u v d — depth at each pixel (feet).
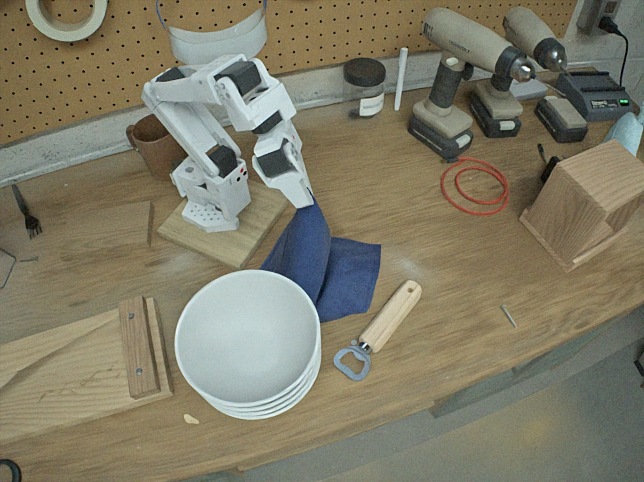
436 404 3.774
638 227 2.099
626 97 2.636
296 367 1.352
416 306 1.830
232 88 1.205
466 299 1.848
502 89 2.392
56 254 1.997
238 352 1.470
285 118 1.358
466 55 1.882
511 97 2.456
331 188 2.254
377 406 1.571
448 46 1.941
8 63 1.731
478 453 4.034
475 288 1.882
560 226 1.856
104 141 2.399
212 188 1.753
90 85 2.011
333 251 1.887
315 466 1.430
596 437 4.040
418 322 1.784
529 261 1.968
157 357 1.621
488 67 1.837
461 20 1.864
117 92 2.104
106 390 1.530
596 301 1.827
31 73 1.823
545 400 4.339
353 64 2.350
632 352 4.623
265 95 1.283
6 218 2.148
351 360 1.685
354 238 2.054
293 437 1.501
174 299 1.851
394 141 2.487
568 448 3.997
